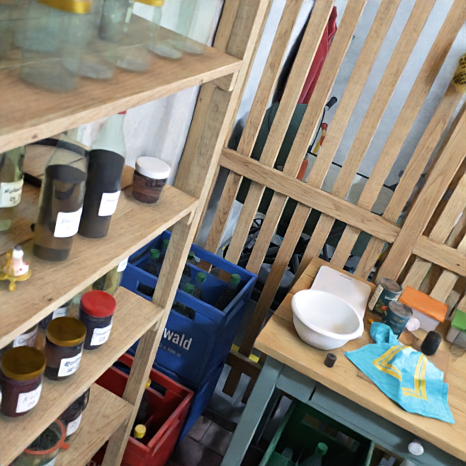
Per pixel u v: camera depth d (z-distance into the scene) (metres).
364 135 1.914
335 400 1.637
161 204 1.314
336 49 1.856
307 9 3.009
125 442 1.807
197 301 1.950
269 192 2.675
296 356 1.598
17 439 1.116
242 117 2.843
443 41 1.741
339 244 2.078
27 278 0.968
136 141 1.945
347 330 1.700
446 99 1.790
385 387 1.586
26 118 0.716
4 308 0.913
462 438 1.526
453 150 1.804
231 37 1.224
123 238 1.160
